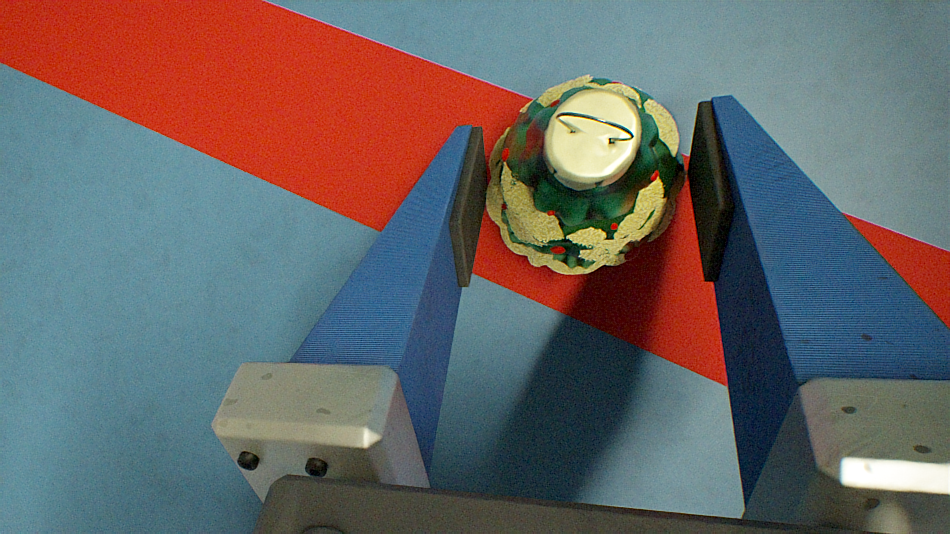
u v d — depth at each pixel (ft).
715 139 0.327
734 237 0.290
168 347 0.586
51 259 0.615
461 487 0.513
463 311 0.488
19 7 0.576
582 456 0.476
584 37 0.429
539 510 0.177
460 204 0.347
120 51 0.549
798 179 0.279
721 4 0.400
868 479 0.167
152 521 0.627
